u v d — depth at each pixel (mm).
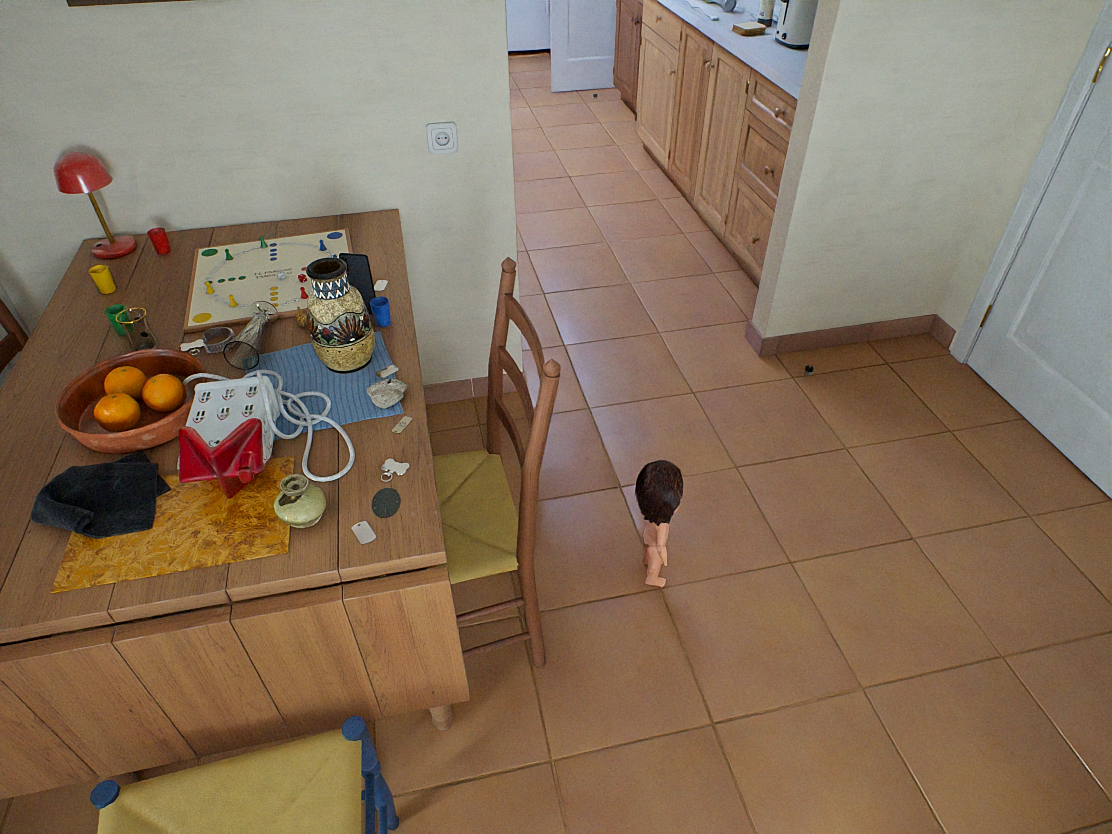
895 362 2830
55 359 1585
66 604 1115
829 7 2091
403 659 1307
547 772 1667
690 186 3668
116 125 1843
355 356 1507
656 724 1751
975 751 1700
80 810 1608
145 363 1511
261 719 1332
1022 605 1998
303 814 1186
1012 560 2113
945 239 2687
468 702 1793
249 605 1153
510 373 1580
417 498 1277
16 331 1901
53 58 1722
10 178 1868
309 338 1642
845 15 2069
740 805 1612
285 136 1949
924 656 1883
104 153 1879
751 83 2896
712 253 3474
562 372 2784
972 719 1757
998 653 1892
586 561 2114
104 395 1479
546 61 5818
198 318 1681
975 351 2754
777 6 3400
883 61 2184
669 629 1945
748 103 2945
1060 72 2231
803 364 2818
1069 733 1731
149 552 1186
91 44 1721
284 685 1278
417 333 2445
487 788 1641
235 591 1140
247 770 1235
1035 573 2078
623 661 1875
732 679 1837
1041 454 2442
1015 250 2498
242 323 1681
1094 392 2290
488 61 1939
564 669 1859
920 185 2506
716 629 1945
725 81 3118
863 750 1703
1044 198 2357
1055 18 2216
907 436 2510
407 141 2028
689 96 3515
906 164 2438
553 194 3969
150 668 1164
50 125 1811
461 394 2645
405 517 1244
